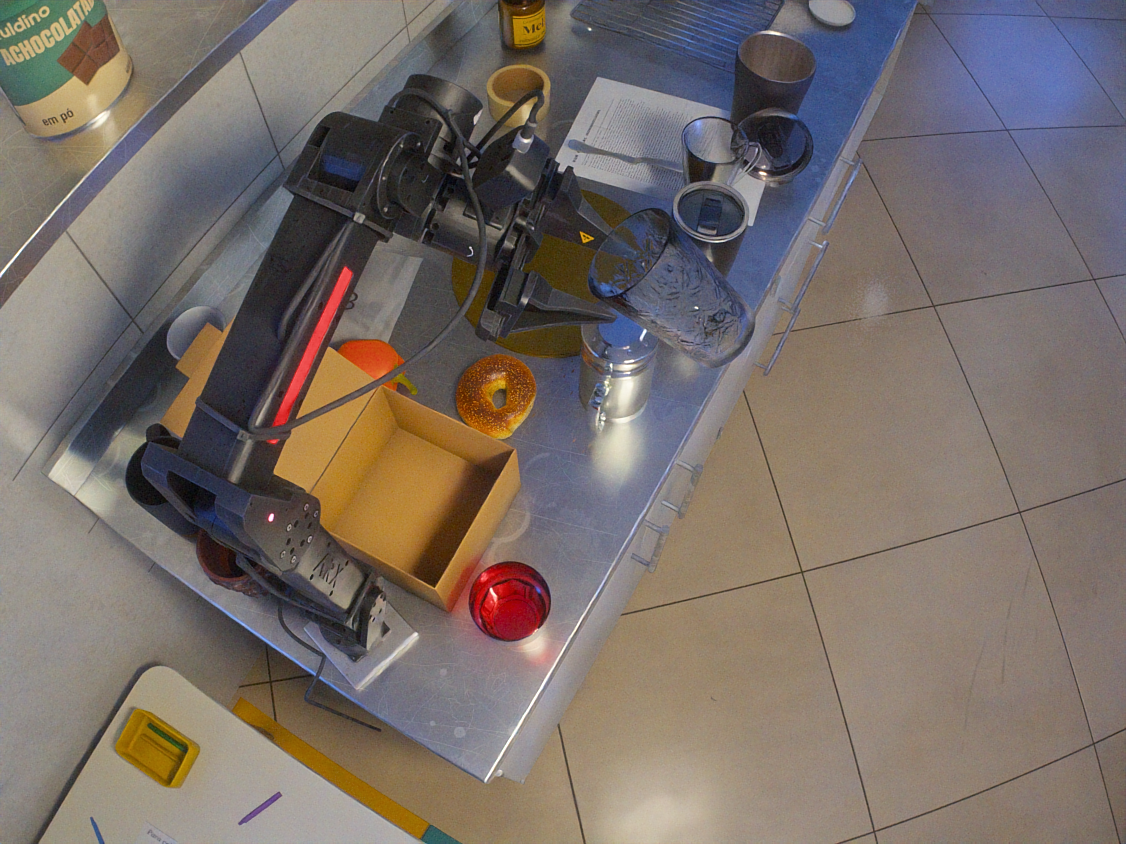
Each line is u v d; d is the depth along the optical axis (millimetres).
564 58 1297
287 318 501
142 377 1022
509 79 1242
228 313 1100
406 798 1666
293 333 510
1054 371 2079
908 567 1865
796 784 1671
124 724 1242
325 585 703
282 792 1206
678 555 1885
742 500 1938
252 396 506
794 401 2042
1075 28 2731
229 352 513
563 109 1247
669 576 1865
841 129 1236
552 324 645
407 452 1012
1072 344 2115
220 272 1074
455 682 902
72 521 1030
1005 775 1655
